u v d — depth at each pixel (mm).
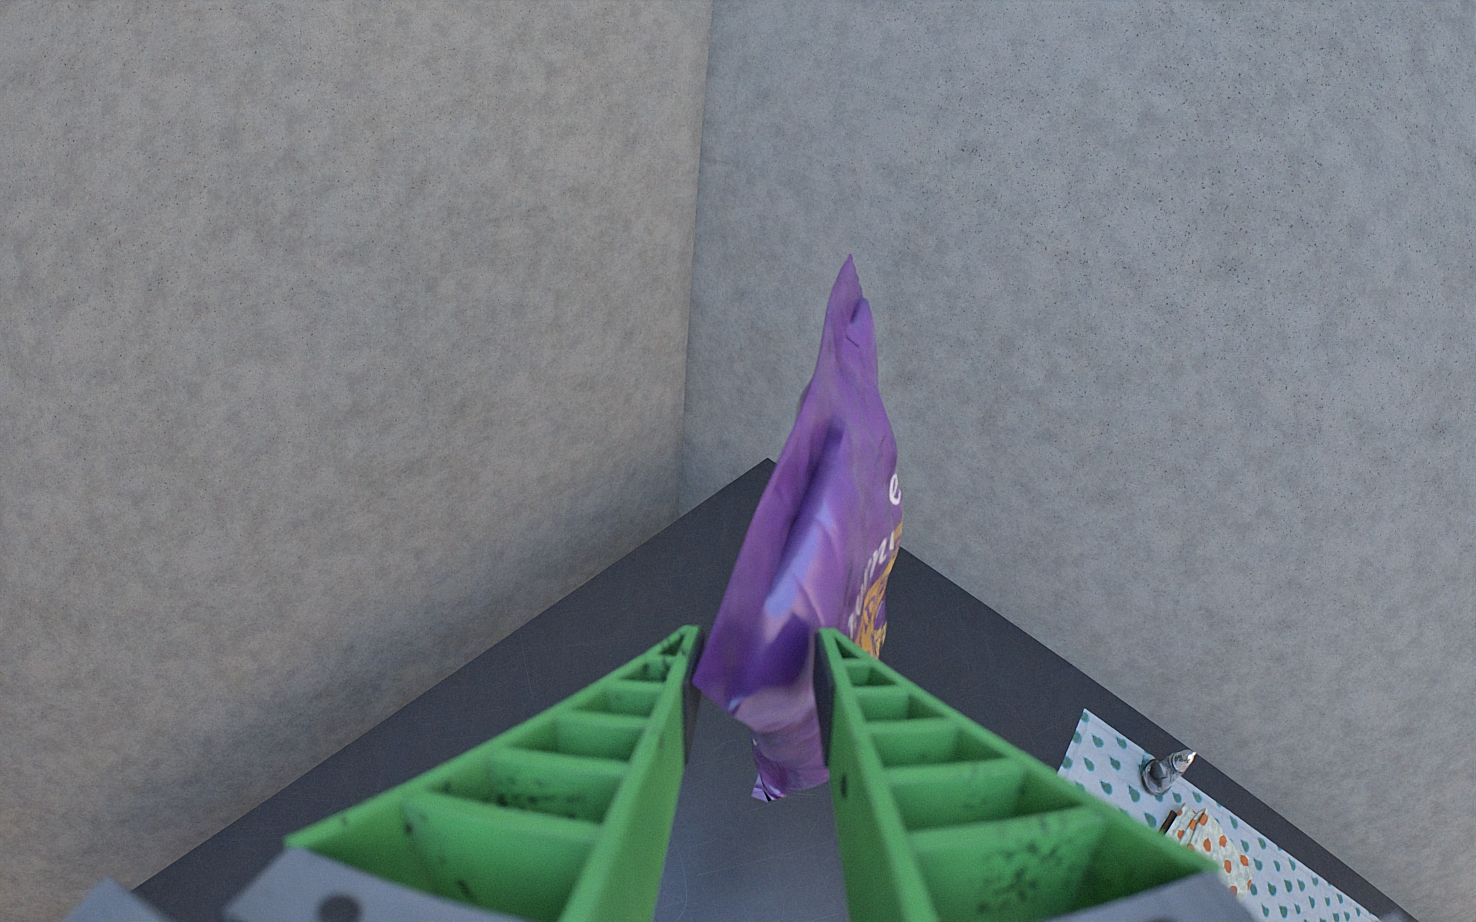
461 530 803
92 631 356
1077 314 515
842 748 84
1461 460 218
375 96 404
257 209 373
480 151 528
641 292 842
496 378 719
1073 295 509
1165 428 490
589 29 526
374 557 692
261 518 524
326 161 404
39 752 285
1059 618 689
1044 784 59
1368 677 349
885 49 511
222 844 350
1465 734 214
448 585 834
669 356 974
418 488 703
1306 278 315
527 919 54
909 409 731
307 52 325
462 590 865
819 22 541
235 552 509
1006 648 659
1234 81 284
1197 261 396
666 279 867
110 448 335
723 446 1053
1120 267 458
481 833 53
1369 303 269
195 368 391
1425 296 214
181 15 207
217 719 551
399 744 492
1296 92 242
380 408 600
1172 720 598
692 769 524
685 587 695
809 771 236
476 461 763
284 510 547
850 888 66
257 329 432
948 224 574
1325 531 374
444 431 694
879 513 173
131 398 340
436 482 723
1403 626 303
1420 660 284
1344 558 360
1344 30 169
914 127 541
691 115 714
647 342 913
